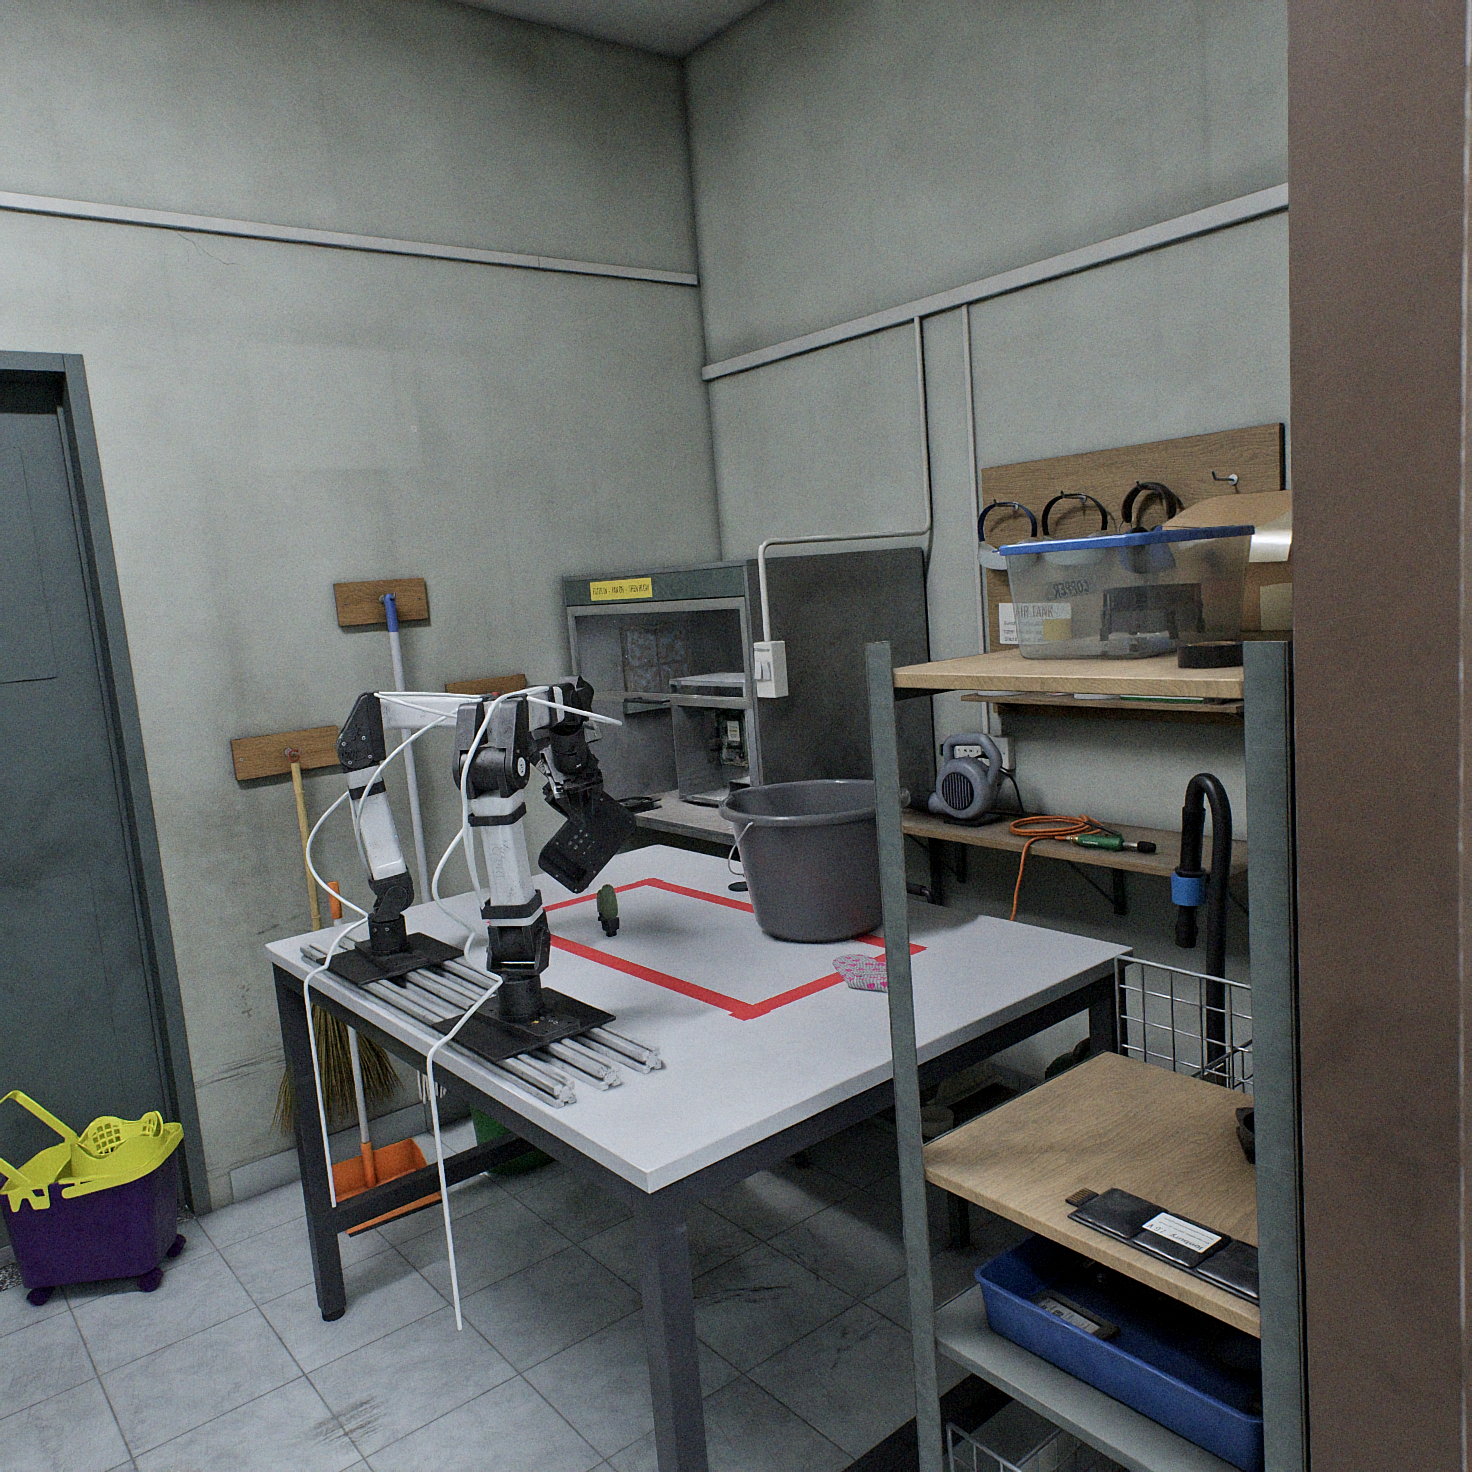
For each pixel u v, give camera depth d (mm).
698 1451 1407
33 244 2578
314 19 2917
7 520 2664
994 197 2790
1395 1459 897
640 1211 1368
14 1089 2737
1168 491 2495
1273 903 921
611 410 3504
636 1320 2353
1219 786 2191
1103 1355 1188
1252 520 1356
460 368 3201
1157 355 2528
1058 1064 2368
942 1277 2412
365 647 3081
